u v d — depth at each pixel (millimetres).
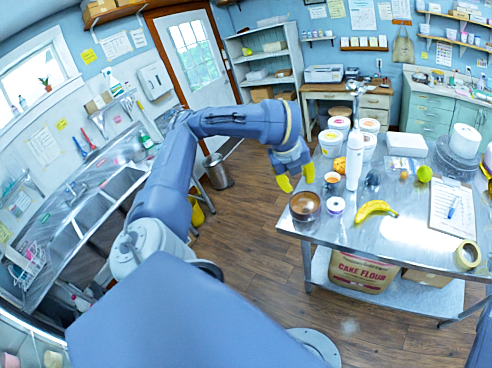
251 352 96
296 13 1943
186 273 150
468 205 482
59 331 759
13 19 409
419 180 651
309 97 2171
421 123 1525
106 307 138
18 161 882
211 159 2203
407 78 1523
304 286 1338
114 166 1577
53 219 1157
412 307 760
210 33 2169
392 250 519
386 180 722
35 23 646
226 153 2930
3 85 648
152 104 1811
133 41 1444
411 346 751
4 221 800
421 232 516
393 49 1629
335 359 872
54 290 1165
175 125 536
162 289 143
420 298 771
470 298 722
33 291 782
